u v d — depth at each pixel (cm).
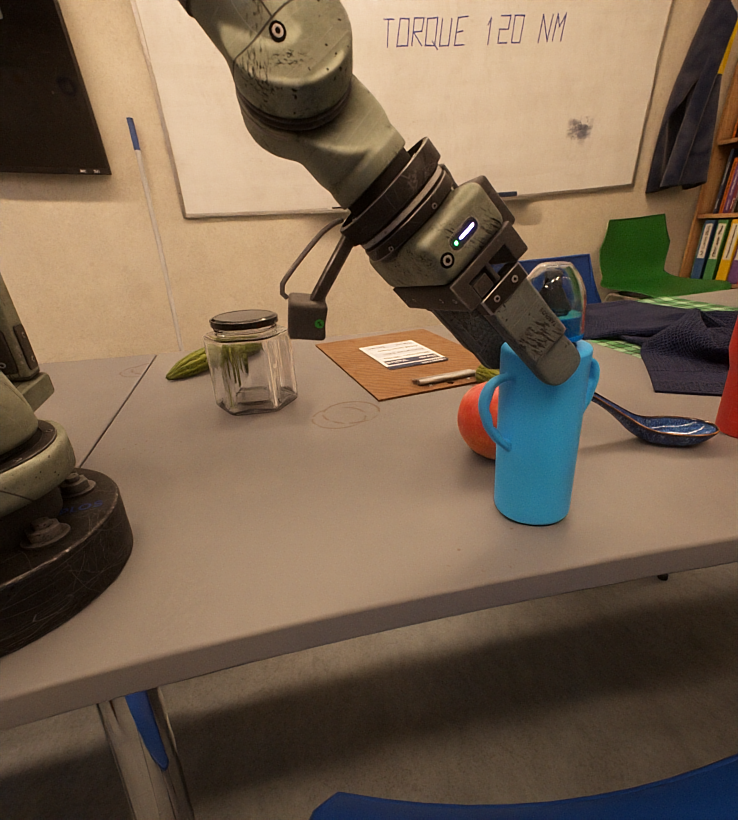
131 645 30.1
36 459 31.3
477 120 247.9
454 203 26.0
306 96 24.1
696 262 295.0
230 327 58.6
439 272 26.6
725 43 247.6
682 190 288.3
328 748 97.1
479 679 108.5
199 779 94.2
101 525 34.0
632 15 247.3
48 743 103.3
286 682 110.3
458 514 40.3
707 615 122.9
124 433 59.4
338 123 26.3
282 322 266.0
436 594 32.5
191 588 34.1
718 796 47.0
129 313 248.0
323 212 241.2
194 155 227.4
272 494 44.7
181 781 43.1
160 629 31.0
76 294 240.1
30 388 48.6
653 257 288.6
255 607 32.1
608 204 281.5
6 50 199.2
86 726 105.5
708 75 252.0
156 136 223.2
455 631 120.3
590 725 99.2
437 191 27.1
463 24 232.0
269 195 239.8
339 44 24.1
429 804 47.9
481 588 33.1
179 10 209.1
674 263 305.5
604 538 36.8
